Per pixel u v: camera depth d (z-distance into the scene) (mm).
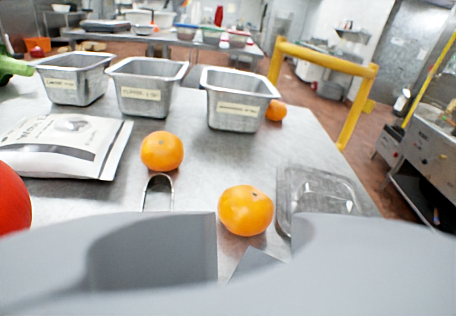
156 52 3065
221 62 5592
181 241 63
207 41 1683
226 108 442
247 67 5597
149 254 51
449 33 2172
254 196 264
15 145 255
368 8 3728
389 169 2431
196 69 3561
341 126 3289
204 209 296
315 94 4601
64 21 5270
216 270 94
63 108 459
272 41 7727
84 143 288
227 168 380
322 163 447
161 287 54
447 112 1525
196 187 329
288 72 6104
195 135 452
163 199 297
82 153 279
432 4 4161
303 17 7196
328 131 3011
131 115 480
